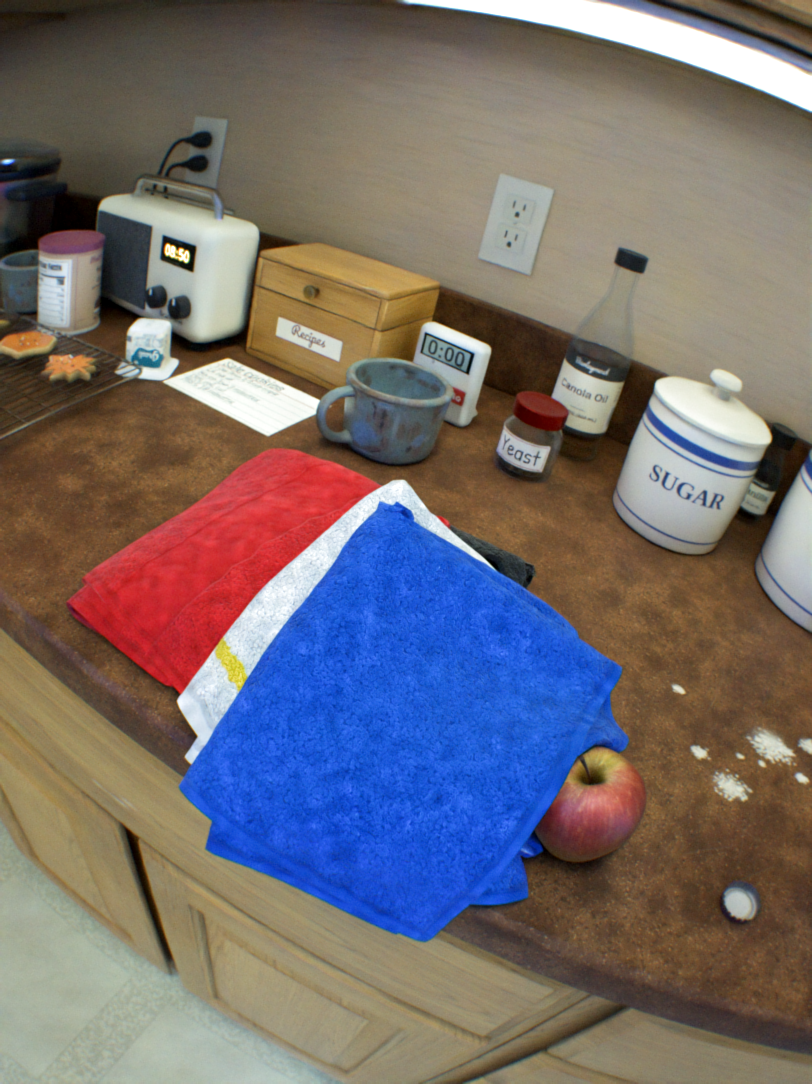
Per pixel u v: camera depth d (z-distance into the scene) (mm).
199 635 365
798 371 675
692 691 460
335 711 310
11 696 494
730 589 585
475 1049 438
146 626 369
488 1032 399
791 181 583
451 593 355
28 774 606
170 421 608
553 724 327
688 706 446
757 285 656
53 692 433
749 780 395
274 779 294
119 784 451
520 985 338
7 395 585
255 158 854
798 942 289
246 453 590
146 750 403
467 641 352
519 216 739
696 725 432
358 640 328
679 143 622
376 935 378
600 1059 359
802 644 537
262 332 747
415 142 753
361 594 336
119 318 794
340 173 814
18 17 761
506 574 472
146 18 805
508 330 796
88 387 630
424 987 394
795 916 305
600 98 635
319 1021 565
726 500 578
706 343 714
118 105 904
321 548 375
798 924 300
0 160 685
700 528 595
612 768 312
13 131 1031
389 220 818
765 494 675
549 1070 403
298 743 301
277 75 778
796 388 684
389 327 680
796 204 592
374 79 732
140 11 802
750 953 283
